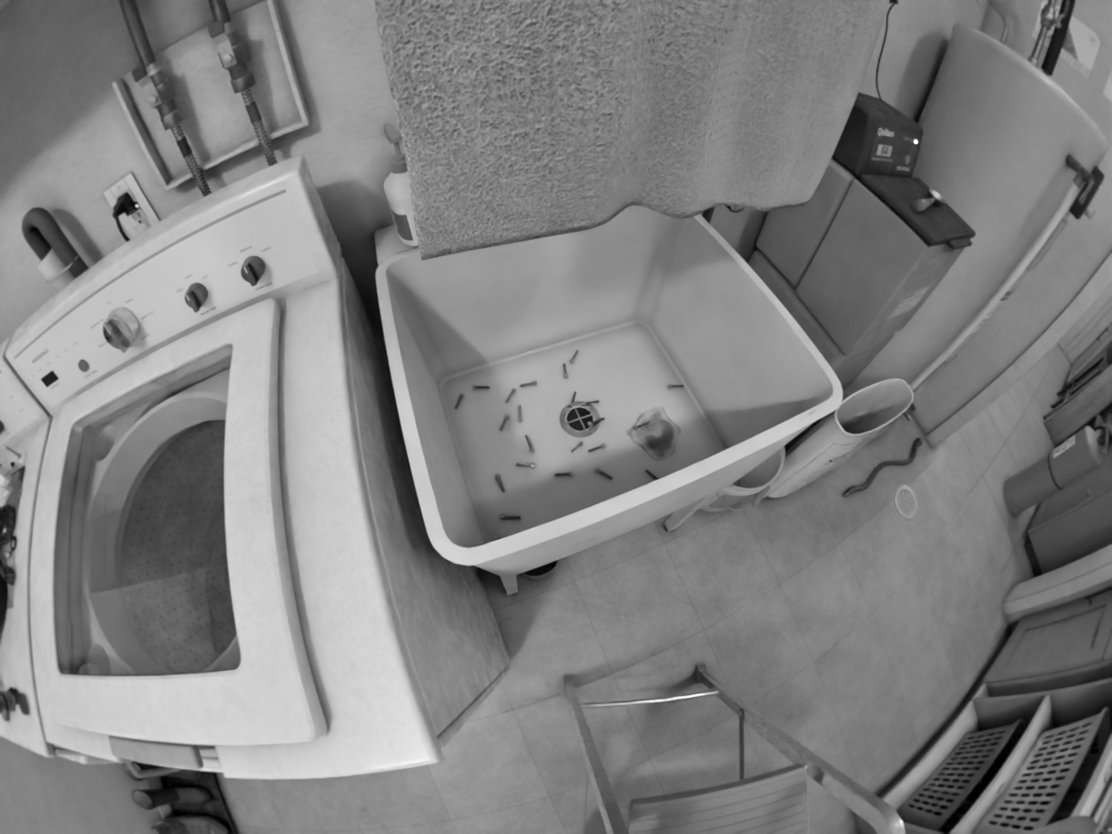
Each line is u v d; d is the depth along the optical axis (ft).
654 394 2.939
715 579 3.784
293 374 1.456
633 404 2.898
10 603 0.733
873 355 3.140
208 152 1.399
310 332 1.564
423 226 0.771
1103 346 3.242
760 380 2.183
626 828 1.102
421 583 1.525
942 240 1.690
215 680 0.798
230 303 1.580
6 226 0.818
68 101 0.698
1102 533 1.733
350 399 1.429
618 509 1.404
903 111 2.465
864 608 3.425
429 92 0.543
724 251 2.151
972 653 2.766
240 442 1.212
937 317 2.749
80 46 0.543
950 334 2.771
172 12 0.752
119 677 0.717
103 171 1.108
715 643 3.440
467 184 0.717
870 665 3.060
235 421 1.255
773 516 4.094
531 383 2.967
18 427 1.214
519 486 2.600
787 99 0.706
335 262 1.732
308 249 1.588
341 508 1.189
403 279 2.216
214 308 1.556
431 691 1.054
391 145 1.874
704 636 3.488
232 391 1.322
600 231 2.440
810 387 1.819
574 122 0.639
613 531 2.080
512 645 3.514
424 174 0.683
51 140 0.761
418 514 1.994
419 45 0.468
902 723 2.568
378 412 1.851
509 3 0.429
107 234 1.367
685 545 3.988
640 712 3.131
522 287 2.601
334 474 1.248
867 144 1.868
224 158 1.421
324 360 1.487
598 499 2.549
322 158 1.766
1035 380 5.043
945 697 2.569
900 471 4.259
